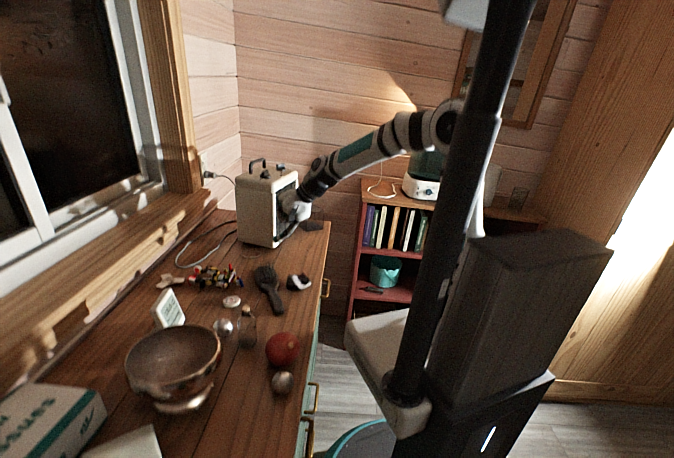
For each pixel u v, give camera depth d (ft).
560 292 1.788
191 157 3.618
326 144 5.464
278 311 2.727
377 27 4.674
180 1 3.179
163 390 1.665
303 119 5.243
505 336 1.762
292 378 2.099
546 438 5.355
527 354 2.018
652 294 4.772
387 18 4.626
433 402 2.029
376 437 4.042
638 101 4.032
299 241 3.970
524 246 1.694
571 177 5.084
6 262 2.027
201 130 3.913
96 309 2.463
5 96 1.832
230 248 3.607
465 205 1.397
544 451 5.149
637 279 4.625
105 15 2.728
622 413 6.035
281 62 4.841
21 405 1.581
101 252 2.510
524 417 2.467
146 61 3.091
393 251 5.421
